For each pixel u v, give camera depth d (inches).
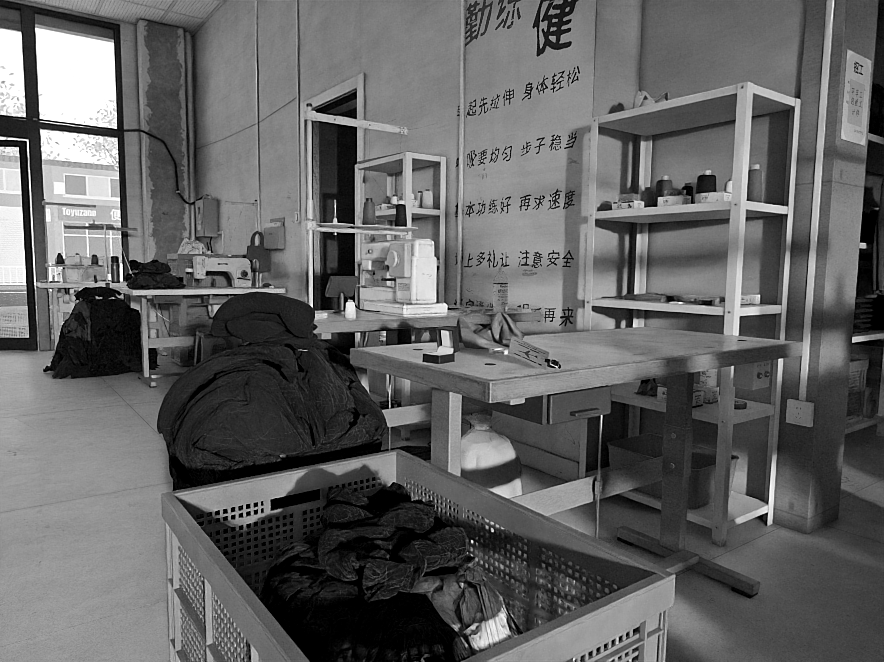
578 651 33.58
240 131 245.42
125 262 284.87
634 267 114.38
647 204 105.53
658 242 110.07
